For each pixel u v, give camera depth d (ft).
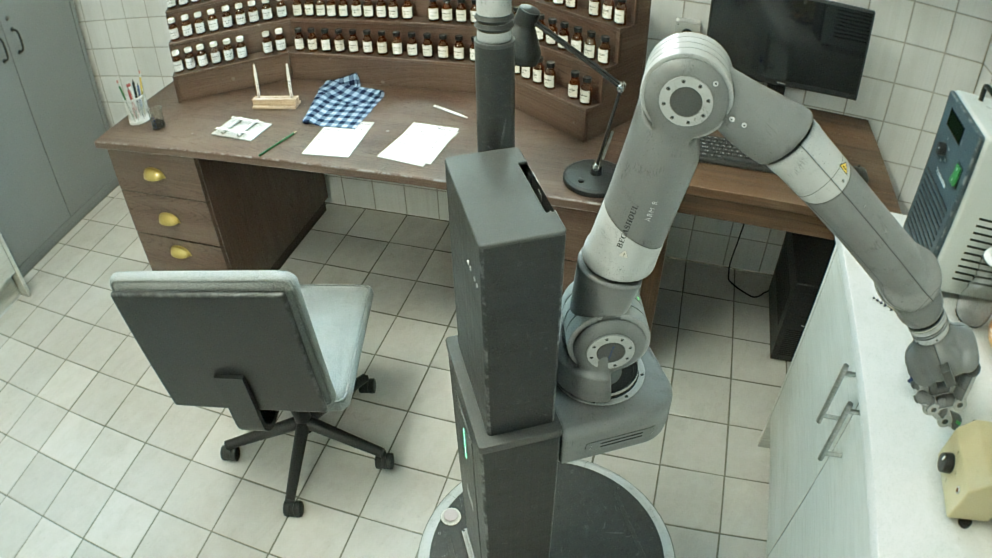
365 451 6.297
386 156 6.067
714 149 6.055
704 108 2.294
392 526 5.944
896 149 6.988
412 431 6.769
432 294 8.336
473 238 2.447
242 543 5.727
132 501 5.963
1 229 8.003
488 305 2.548
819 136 2.335
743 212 5.855
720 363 7.448
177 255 7.460
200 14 6.864
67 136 8.992
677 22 6.708
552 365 2.878
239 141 6.382
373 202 9.630
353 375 5.404
